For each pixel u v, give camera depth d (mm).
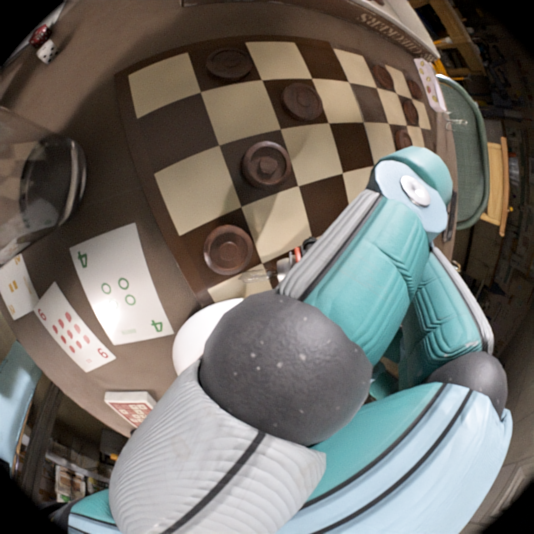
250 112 95
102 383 120
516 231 1364
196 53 60
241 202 117
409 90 120
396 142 140
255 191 117
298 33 70
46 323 76
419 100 131
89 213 80
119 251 98
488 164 187
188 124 85
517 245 1403
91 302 97
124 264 102
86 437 878
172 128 82
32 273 61
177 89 71
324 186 133
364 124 123
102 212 84
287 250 141
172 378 149
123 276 104
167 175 93
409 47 77
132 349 124
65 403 667
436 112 151
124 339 118
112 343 114
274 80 88
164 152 87
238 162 106
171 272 118
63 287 82
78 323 95
